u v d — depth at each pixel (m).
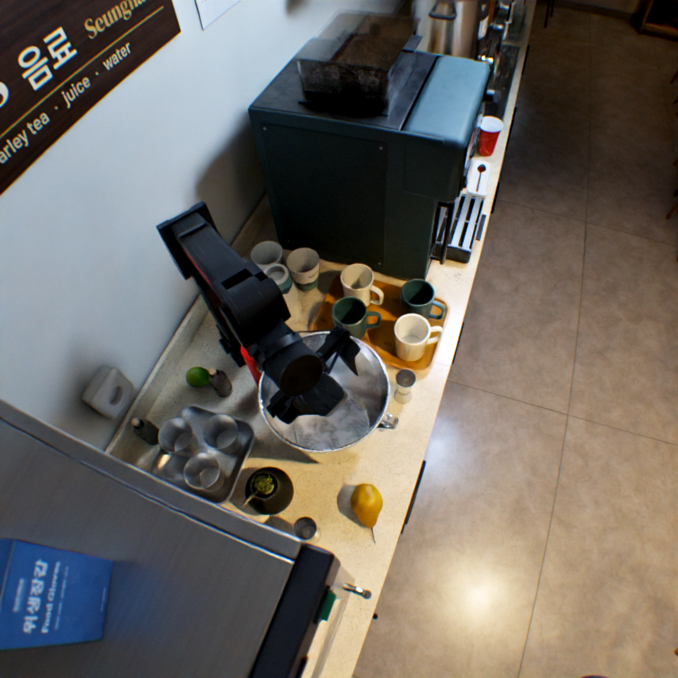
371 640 1.457
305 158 0.945
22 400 0.676
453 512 1.686
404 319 1.019
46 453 0.347
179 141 0.883
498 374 1.991
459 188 0.884
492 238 2.422
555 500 1.677
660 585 1.465
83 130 0.655
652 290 2.184
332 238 1.130
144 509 0.321
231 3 0.887
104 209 0.747
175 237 0.690
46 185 0.621
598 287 2.213
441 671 1.386
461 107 0.848
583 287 2.218
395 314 1.119
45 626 0.220
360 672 1.401
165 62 0.774
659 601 1.436
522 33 1.899
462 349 2.070
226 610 0.282
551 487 1.706
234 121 1.048
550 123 2.980
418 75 0.924
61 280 0.699
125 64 0.676
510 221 2.485
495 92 0.960
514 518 1.654
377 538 0.846
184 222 0.693
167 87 0.801
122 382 0.856
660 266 2.265
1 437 0.356
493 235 2.434
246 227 1.229
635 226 2.428
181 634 0.274
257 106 0.889
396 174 0.898
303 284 1.140
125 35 0.655
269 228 1.305
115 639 0.272
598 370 1.966
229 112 1.017
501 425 1.863
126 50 0.668
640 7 3.784
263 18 1.020
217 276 0.588
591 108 3.076
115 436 0.922
